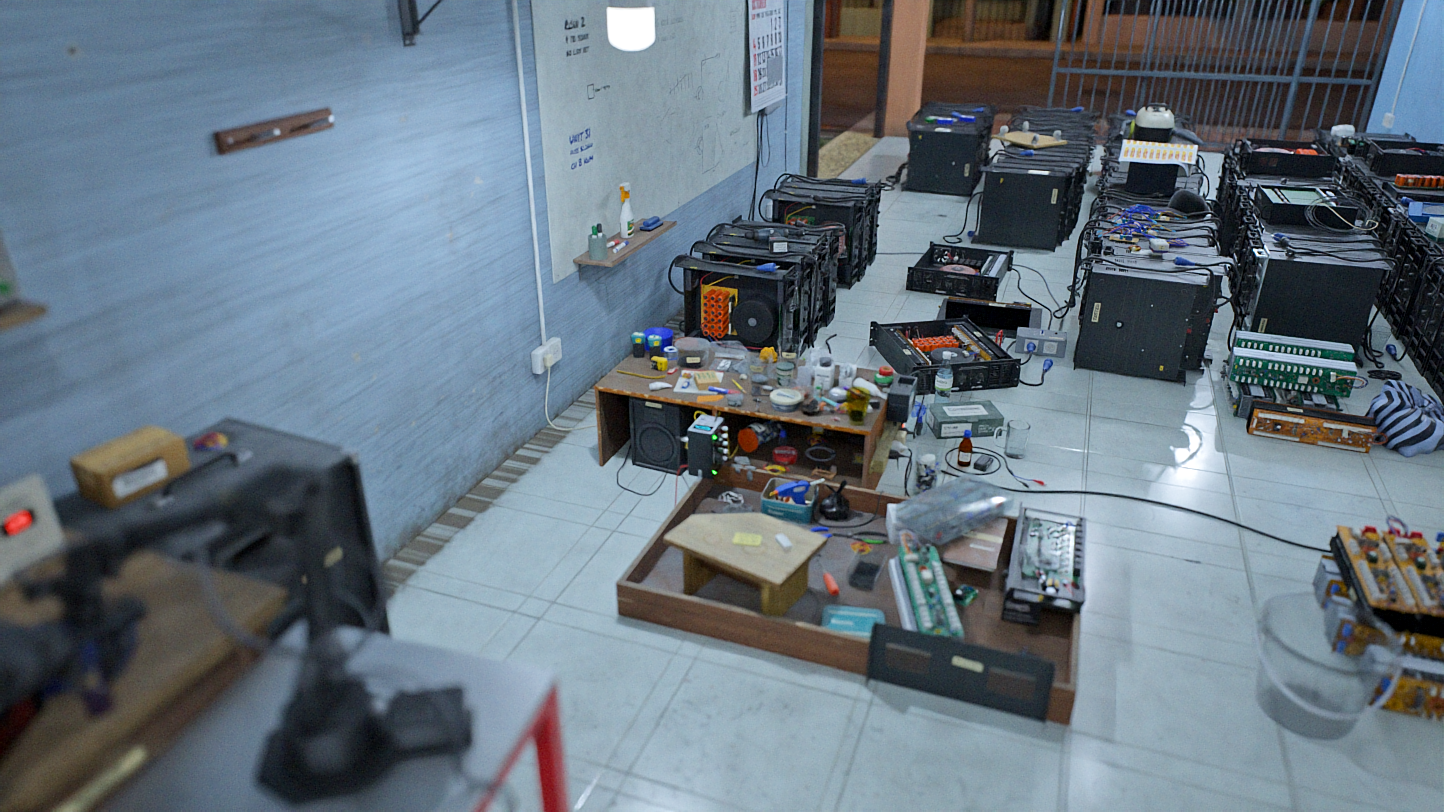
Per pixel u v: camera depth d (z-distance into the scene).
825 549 3.120
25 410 1.934
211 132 2.242
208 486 2.042
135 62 2.039
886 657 2.587
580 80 3.791
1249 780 2.319
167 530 1.230
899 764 2.361
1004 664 2.456
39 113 1.870
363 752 1.359
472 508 3.411
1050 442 3.859
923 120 7.742
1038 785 2.304
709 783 2.308
